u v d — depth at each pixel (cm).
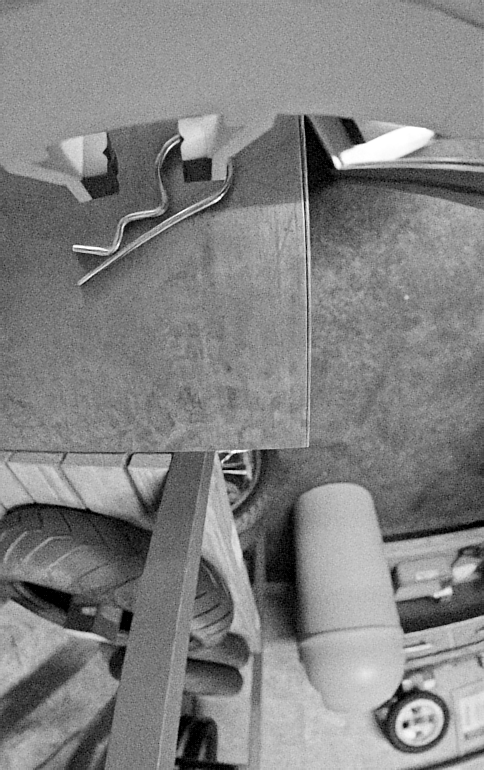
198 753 85.5
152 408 19.6
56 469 37.4
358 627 101.7
